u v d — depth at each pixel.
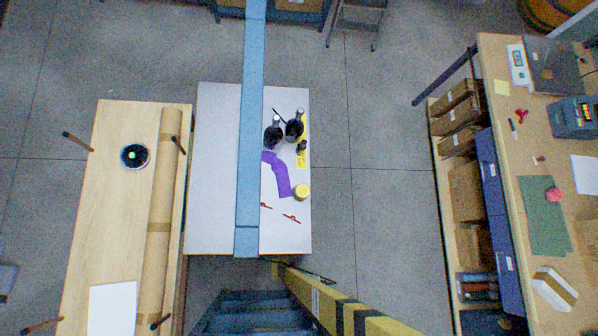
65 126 2.231
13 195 2.064
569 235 1.564
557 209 1.590
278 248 1.444
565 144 1.710
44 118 2.225
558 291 1.412
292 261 2.204
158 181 1.612
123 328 1.507
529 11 3.045
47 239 2.024
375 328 0.431
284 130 1.498
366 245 2.310
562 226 1.571
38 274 1.965
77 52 2.391
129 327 1.511
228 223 1.442
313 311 0.861
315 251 2.245
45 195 2.092
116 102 1.803
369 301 2.206
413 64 2.808
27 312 1.904
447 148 2.285
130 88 2.374
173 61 2.484
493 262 2.127
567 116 1.622
